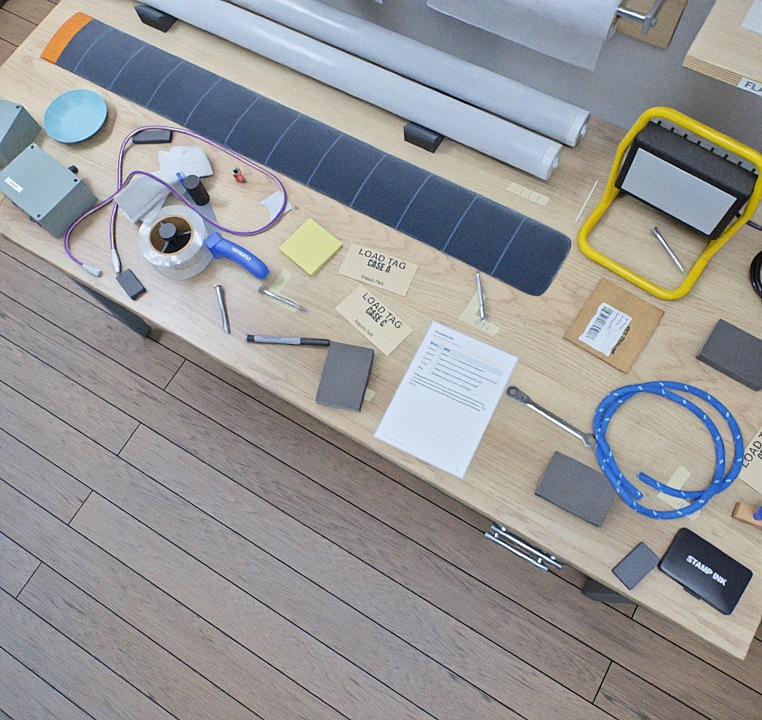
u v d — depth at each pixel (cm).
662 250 106.7
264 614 176.3
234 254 107.3
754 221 107.2
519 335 103.7
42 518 189.0
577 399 99.7
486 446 98.4
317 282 109.2
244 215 114.3
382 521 182.1
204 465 190.7
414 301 106.8
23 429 198.2
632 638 168.2
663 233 107.7
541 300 105.3
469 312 105.5
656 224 108.3
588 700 164.4
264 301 108.7
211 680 171.9
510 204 111.4
